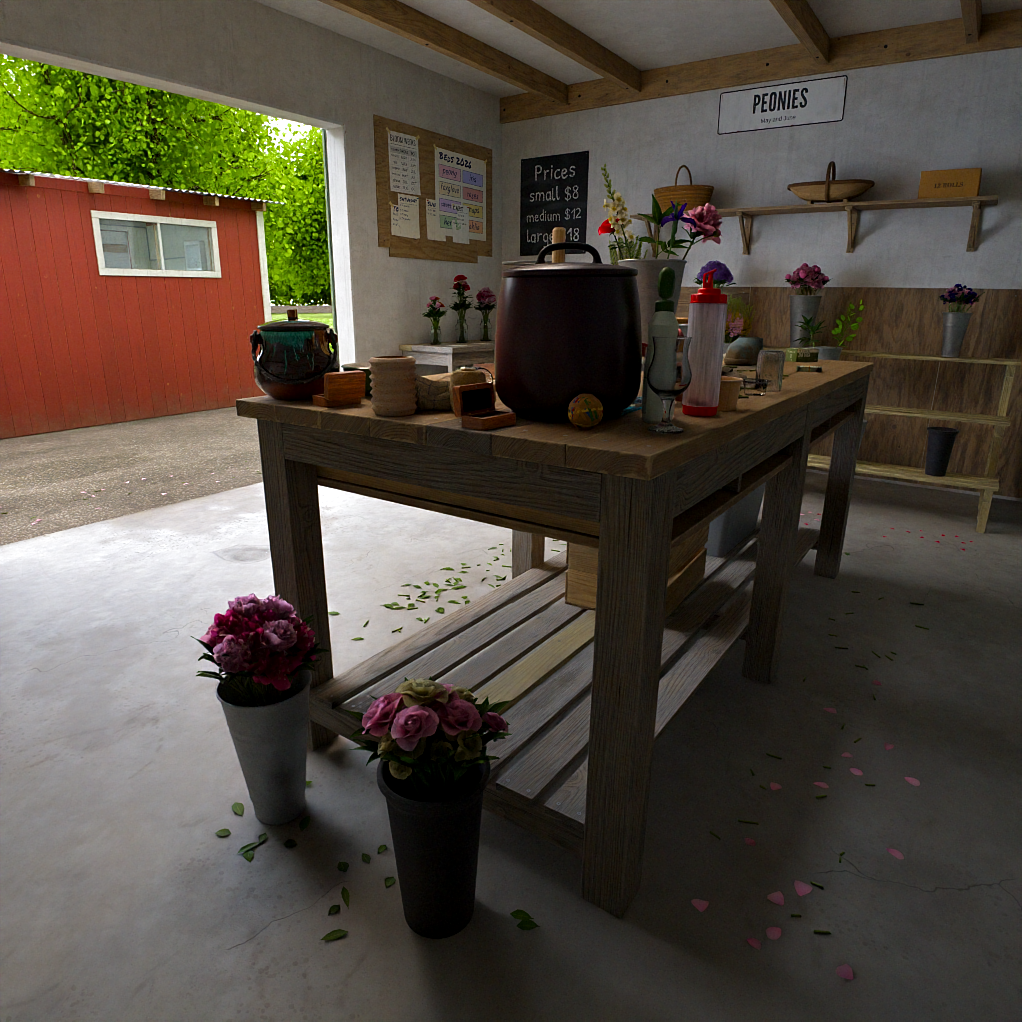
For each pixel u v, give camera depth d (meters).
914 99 3.871
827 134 4.173
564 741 1.506
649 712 1.180
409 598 2.656
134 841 1.438
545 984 1.142
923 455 4.302
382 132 4.447
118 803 1.548
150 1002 1.095
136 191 6.252
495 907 1.294
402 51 4.344
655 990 1.130
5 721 1.844
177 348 6.867
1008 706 1.946
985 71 3.649
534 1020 1.081
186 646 2.276
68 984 1.119
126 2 3.066
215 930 1.233
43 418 5.964
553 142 5.228
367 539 3.327
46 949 1.181
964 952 1.187
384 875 1.366
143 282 6.467
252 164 43.349
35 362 5.830
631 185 4.965
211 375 7.231
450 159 5.013
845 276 4.316
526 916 1.272
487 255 5.571
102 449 5.337
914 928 1.238
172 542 3.264
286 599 1.643
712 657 1.869
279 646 1.356
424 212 4.896
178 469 4.696
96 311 6.166
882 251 4.162
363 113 4.306
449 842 1.145
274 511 1.583
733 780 1.649
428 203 4.910
